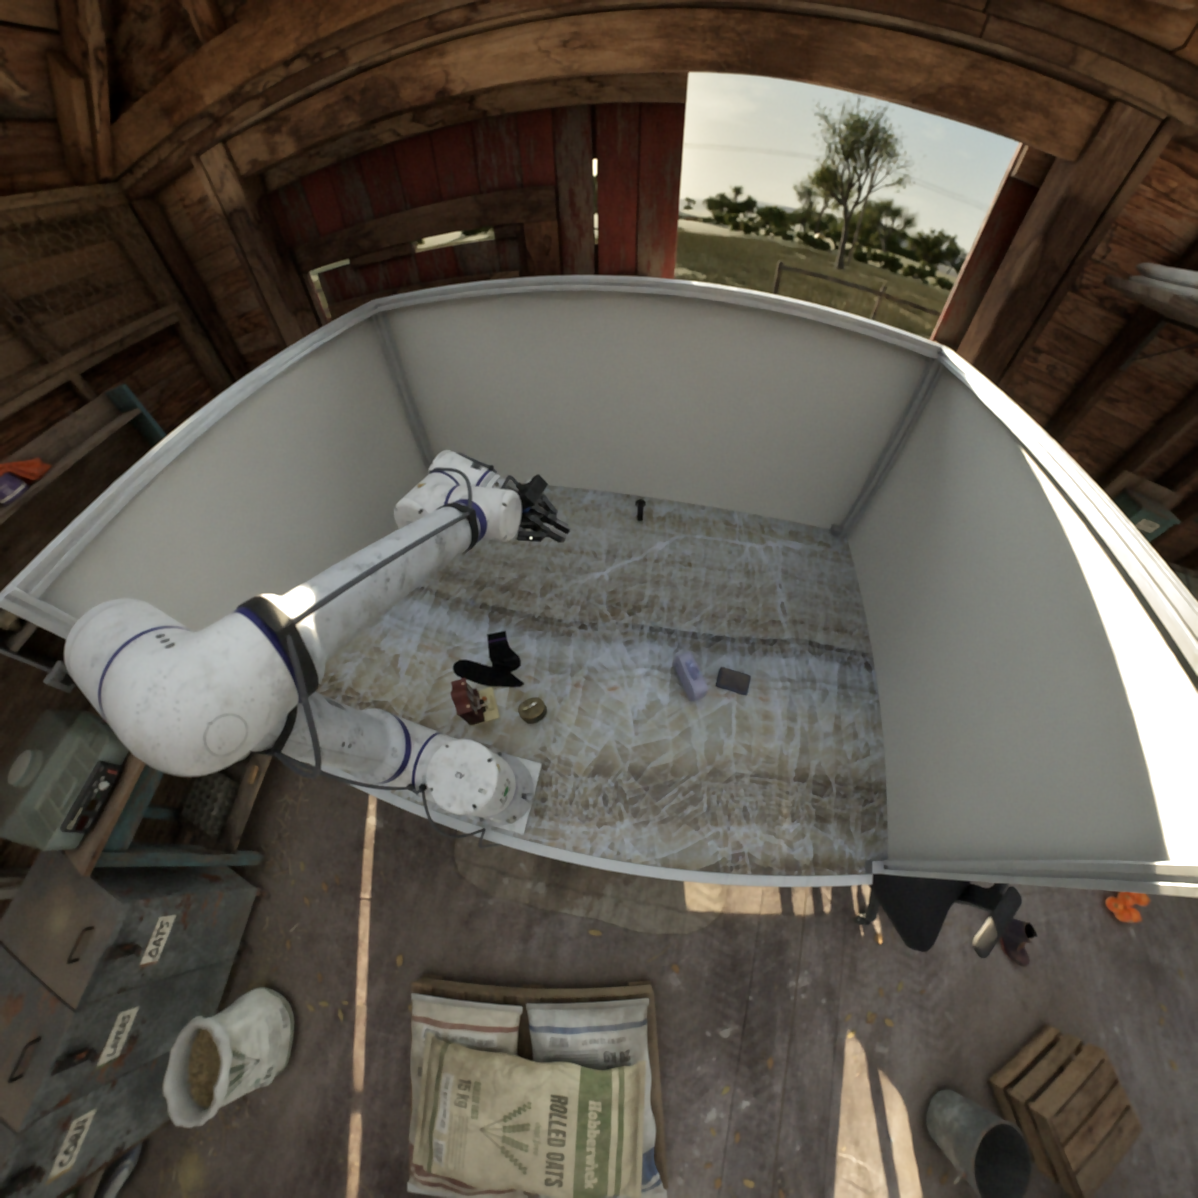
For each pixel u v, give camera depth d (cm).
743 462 129.9
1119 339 52.1
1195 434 56.9
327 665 110.3
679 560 134.7
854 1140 54.5
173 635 20.7
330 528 107.6
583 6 33.5
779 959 103.2
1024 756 43.9
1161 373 52.0
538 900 123.4
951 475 76.8
